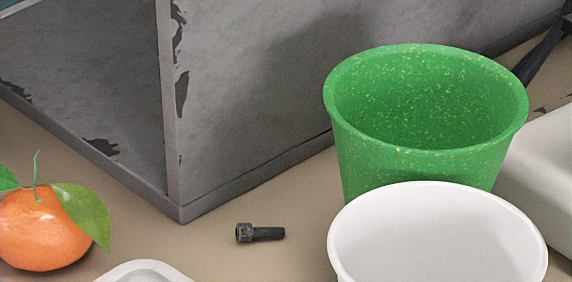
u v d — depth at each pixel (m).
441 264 0.496
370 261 0.488
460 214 0.480
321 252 0.573
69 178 0.616
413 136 0.558
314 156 0.635
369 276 0.492
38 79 0.665
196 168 0.570
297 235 0.583
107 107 0.645
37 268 0.547
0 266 0.561
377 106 0.544
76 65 0.678
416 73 0.540
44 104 0.646
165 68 0.528
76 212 0.538
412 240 0.490
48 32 0.706
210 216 0.594
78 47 0.693
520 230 0.461
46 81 0.664
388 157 0.481
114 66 0.678
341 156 0.510
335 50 0.600
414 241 0.491
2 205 0.550
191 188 0.576
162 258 0.568
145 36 0.705
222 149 0.577
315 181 0.618
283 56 0.573
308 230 0.586
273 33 0.559
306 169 0.626
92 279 0.555
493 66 0.524
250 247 0.575
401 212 0.481
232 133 0.576
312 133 0.623
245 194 0.608
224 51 0.541
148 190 0.594
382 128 0.552
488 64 0.525
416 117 0.552
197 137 0.559
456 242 0.488
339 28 0.593
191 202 0.582
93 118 0.636
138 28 0.712
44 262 0.545
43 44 0.695
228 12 0.530
